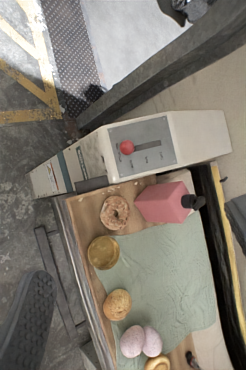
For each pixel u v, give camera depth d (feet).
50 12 4.901
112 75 5.827
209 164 2.292
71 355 4.484
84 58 5.348
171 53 2.711
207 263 2.322
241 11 2.046
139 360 1.850
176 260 2.204
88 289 1.653
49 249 3.945
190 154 2.008
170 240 2.187
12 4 4.443
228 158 2.826
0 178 4.052
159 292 2.054
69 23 5.172
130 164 1.852
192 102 3.034
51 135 4.704
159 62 2.895
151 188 1.967
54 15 4.953
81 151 2.179
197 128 2.111
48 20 4.852
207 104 2.867
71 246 2.644
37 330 0.356
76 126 5.070
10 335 0.315
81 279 2.678
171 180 2.160
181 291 2.219
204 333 2.282
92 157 2.043
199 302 2.252
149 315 1.960
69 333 3.989
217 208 2.349
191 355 2.183
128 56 6.237
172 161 1.904
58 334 4.377
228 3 2.113
